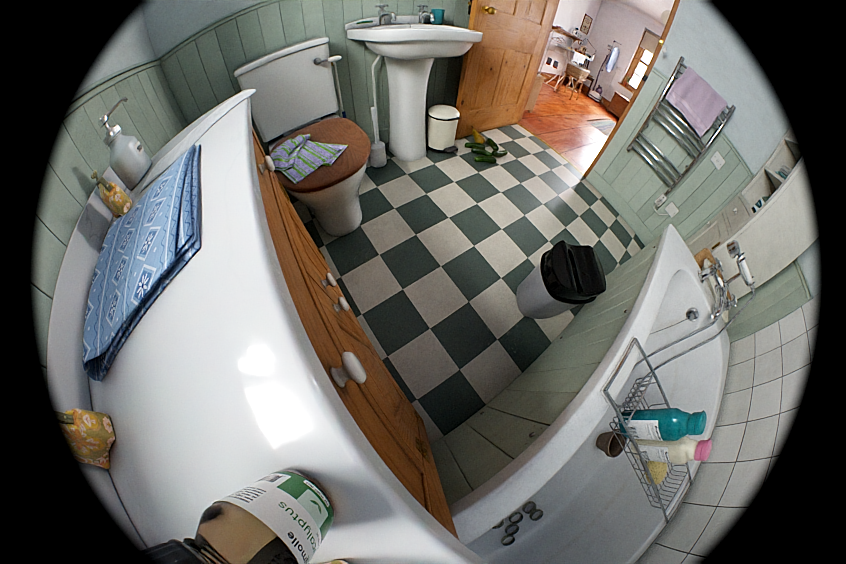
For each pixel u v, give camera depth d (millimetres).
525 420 413
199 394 66
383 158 1230
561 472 520
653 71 460
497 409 594
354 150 662
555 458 246
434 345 863
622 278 692
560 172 1416
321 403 76
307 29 501
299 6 371
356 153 655
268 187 305
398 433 234
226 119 187
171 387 62
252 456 59
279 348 83
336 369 174
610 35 1627
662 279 406
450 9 677
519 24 737
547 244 1107
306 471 61
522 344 880
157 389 58
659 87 503
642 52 1400
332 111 836
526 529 417
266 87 543
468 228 1109
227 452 57
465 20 774
